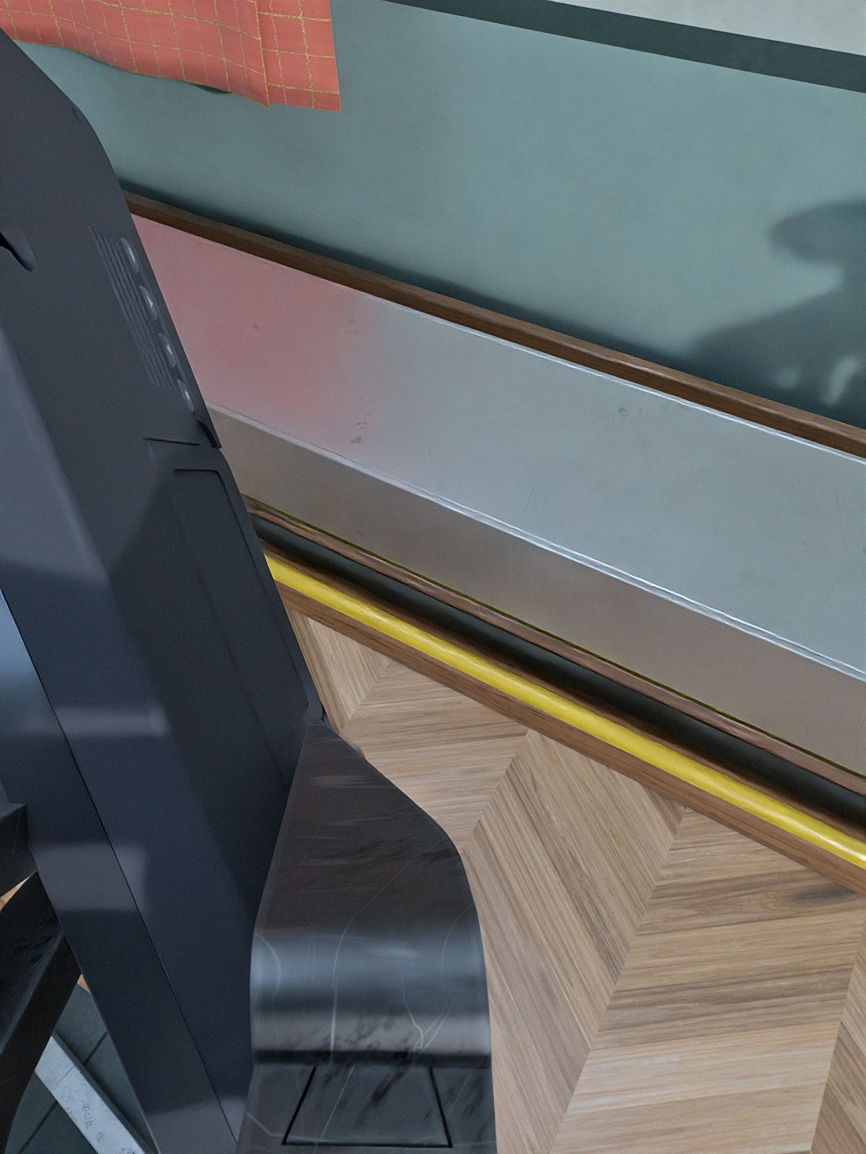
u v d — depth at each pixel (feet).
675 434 1.370
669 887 1.364
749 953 1.301
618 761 1.507
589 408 1.414
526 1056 1.219
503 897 1.358
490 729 1.547
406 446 1.364
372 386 1.461
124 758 0.321
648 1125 1.166
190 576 0.406
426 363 1.498
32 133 0.410
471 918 0.225
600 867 1.386
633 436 1.369
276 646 0.523
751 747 1.536
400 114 2.300
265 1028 0.212
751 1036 1.231
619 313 2.382
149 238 1.775
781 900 1.349
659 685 1.384
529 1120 1.171
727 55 1.799
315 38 1.756
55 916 0.365
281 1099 0.205
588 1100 1.185
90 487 0.329
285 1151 0.194
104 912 0.330
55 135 0.444
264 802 0.396
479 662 1.498
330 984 0.214
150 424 0.427
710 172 1.983
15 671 0.318
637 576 1.188
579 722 1.430
